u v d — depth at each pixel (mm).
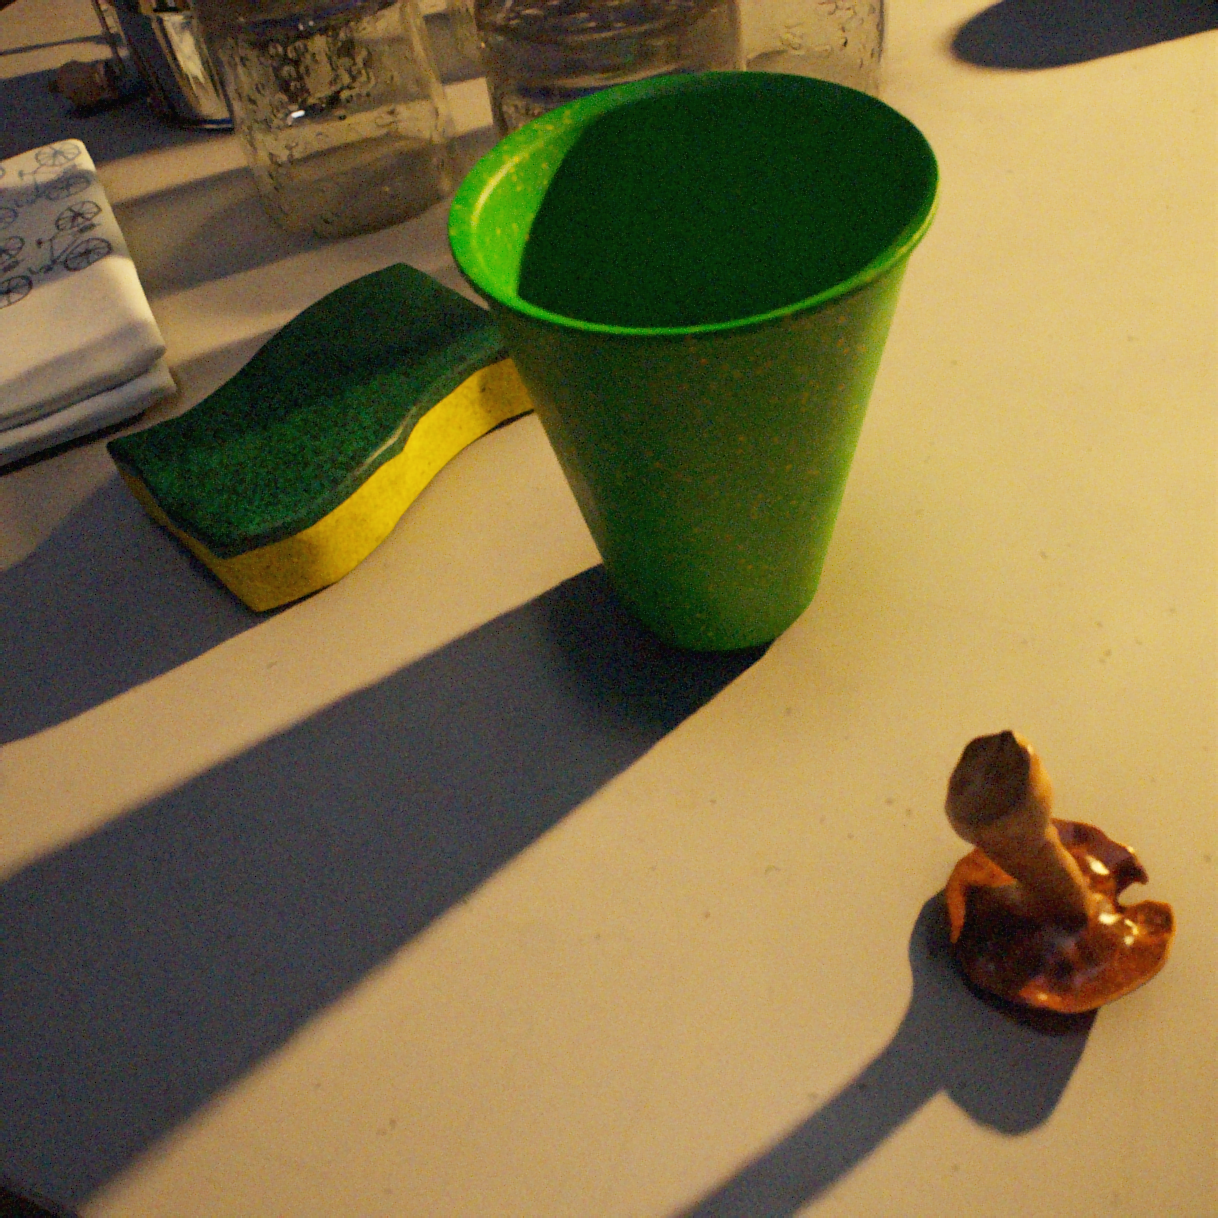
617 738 237
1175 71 387
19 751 257
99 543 301
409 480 287
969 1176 175
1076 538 256
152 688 264
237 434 285
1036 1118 179
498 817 228
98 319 343
